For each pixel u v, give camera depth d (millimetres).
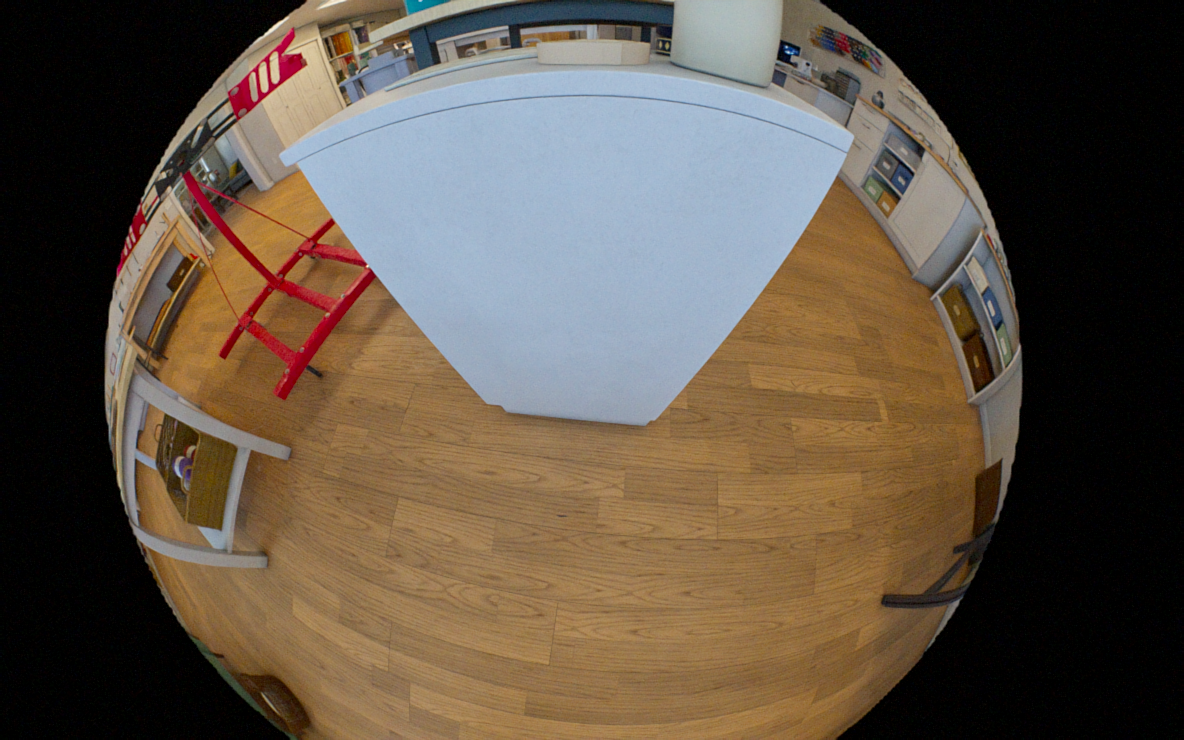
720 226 214
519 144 175
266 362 1026
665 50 198
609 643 555
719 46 109
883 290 1011
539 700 484
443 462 792
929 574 394
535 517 714
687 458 757
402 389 910
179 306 1627
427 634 572
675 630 555
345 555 667
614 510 710
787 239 207
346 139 162
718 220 209
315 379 957
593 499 726
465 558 671
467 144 176
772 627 515
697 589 599
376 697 449
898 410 737
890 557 511
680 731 393
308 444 834
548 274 301
